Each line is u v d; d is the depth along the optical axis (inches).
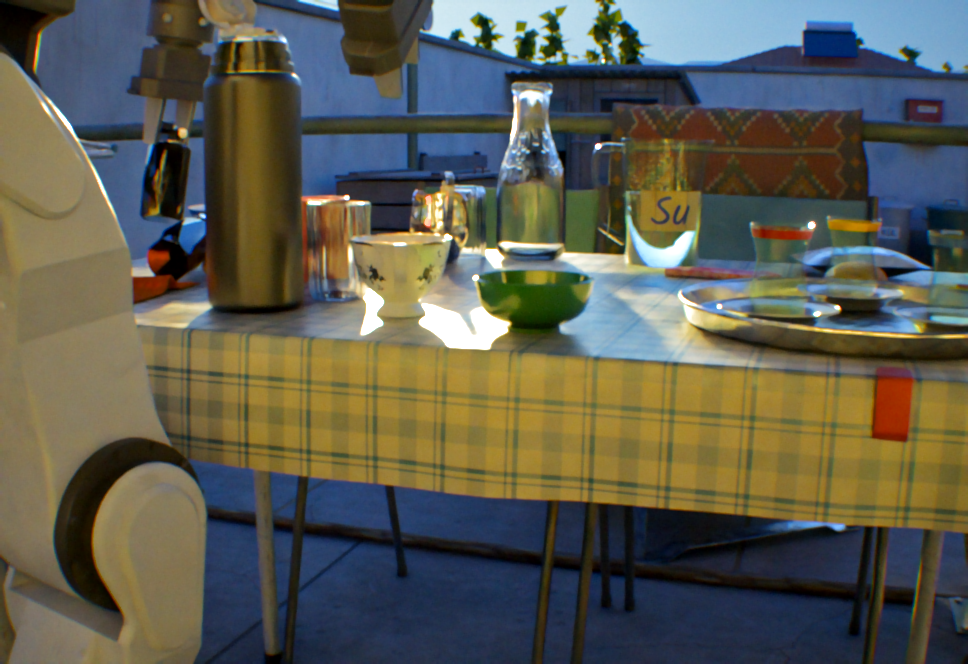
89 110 135.24
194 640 32.81
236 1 39.55
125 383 31.41
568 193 77.05
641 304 41.68
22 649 32.60
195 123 89.72
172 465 31.59
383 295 38.16
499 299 34.30
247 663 71.02
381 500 105.53
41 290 27.71
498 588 84.48
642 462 31.14
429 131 83.02
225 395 35.45
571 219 76.81
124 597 30.23
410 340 33.88
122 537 29.73
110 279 29.81
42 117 26.28
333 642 74.64
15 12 28.35
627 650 73.41
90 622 31.83
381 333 35.11
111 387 30.97
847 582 80.97
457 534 96.32
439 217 54.12
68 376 29.58
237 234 38.39
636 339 34.17
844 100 313.77
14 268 26.76
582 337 34.49
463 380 32.61
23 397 28.75
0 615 44.81
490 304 34.70
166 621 31.26
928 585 54.90
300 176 39.68
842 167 72.42
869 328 35.79
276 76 37.81
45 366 28.86
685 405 30.47
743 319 33.19
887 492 28.76
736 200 72.87
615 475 31.51
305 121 86.10
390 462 33.87
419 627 77.32
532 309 34.01
